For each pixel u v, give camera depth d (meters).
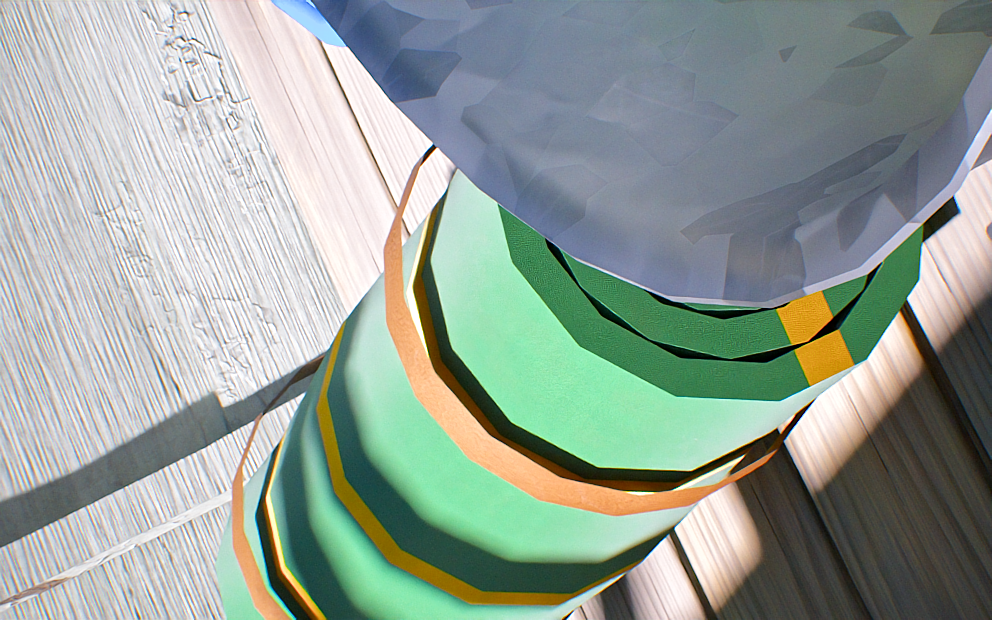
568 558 0.914
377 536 0.947
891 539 0.906
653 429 0.799
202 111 1.488
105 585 1.444
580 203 0.483
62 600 1.444
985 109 0.358
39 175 1.510
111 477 1.459
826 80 0.501
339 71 1.235
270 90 1.326
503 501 0.878
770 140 0.481
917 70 0.492
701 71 0.514
